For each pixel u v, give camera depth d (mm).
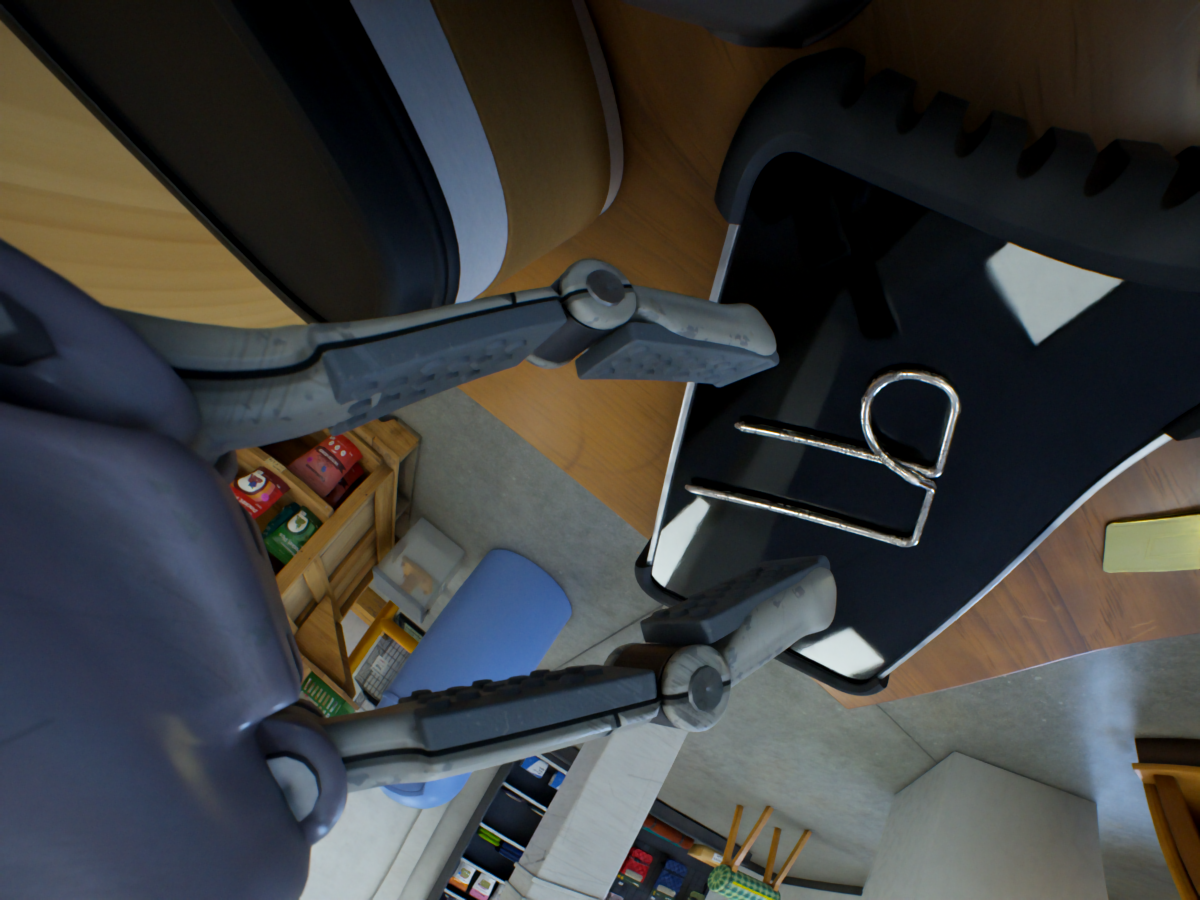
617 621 1975
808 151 83
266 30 58
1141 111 90
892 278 97
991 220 79
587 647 2308
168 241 109
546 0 91
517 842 4018
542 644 1919
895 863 1733
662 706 65
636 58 109
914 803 1860
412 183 68
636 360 68
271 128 67
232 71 65
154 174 83
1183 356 87
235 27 59
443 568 2354
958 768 1627
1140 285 82
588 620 2080
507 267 100
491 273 97
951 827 1505
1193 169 79
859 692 254
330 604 1589
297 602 1436
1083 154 74
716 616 70
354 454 1450
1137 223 75
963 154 77
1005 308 91
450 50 73
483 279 96
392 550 2126
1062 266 83
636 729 1075
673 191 125
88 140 99
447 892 3257
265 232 81
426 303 85
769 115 80
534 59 86
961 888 1375
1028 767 1531
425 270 77
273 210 77
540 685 56
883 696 315
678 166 119
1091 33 88
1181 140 91
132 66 72
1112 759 1269
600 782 1000
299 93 60
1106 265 80
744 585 82
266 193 75
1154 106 90
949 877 1402
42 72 95
